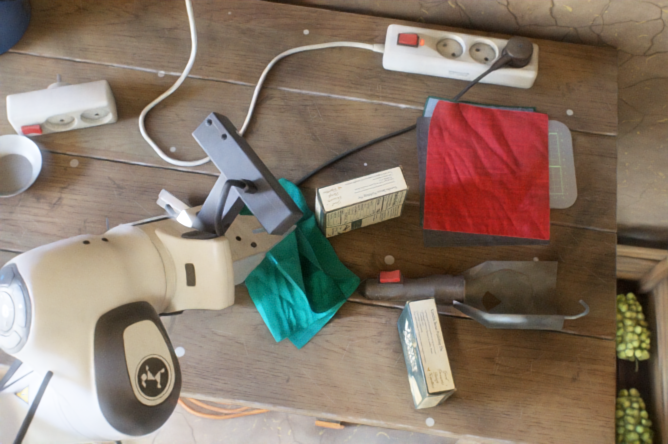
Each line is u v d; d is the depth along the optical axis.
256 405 0.968
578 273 1.037
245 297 1.012
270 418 1.742
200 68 1.138
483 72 1.113
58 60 1.136
